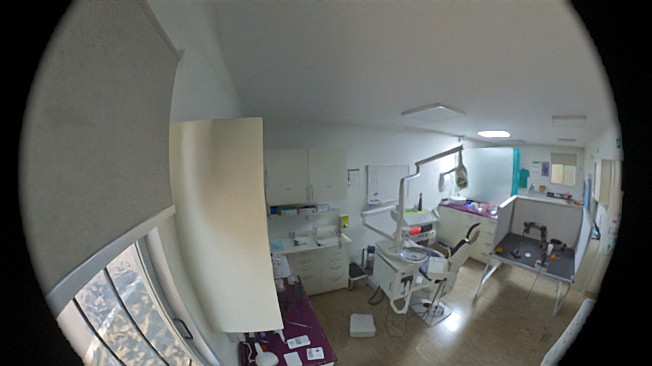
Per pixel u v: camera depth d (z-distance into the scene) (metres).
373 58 0.876
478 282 1.876
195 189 0.431
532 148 3.330
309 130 2.502
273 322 0.525
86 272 0.057
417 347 1.173
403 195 1.741
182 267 0.402
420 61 0.833
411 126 3.008
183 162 0.414
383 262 1.907
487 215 2.364
